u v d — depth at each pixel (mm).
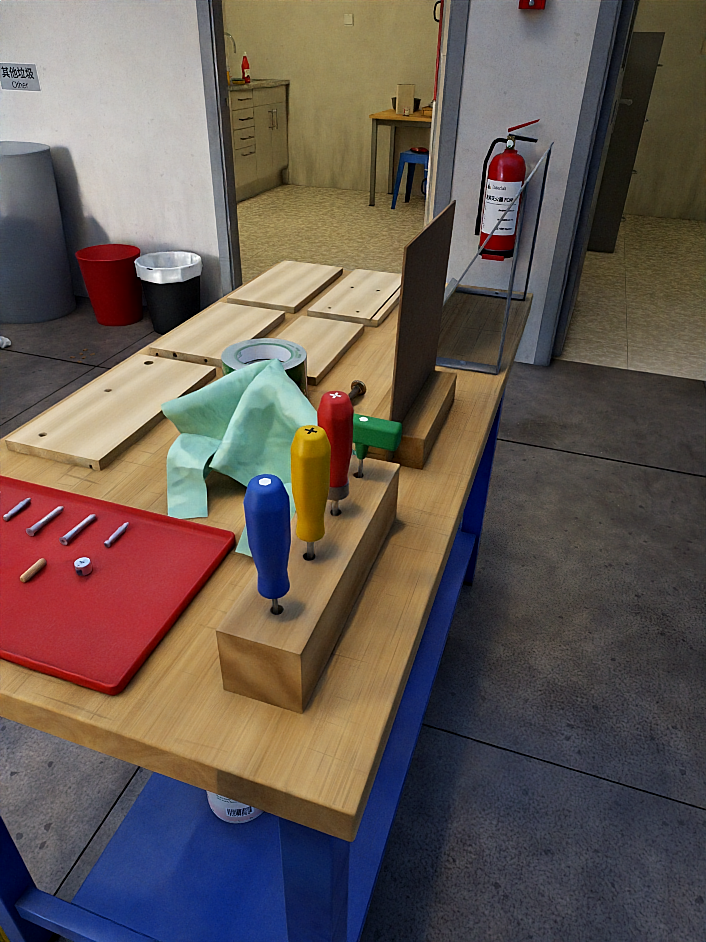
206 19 2724
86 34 2924
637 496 2169
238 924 942
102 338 3189
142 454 835
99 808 1259
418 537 708
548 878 1171
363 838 1047
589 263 4458
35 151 3279
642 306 3747
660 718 1455
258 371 808
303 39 5906
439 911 1123
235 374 805
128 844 1031
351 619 606
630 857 1205
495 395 996
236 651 505
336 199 6043
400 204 5920
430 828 1241
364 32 5723
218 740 499
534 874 1176
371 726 512
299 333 1147
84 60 2988
